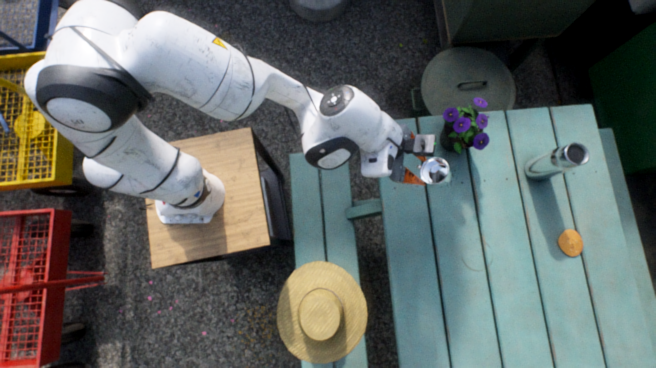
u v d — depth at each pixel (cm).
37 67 47.5
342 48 196.5
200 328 166.7
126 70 41.2
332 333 114.3
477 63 141.4
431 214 104.0
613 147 139.0
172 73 43.6
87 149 56.6
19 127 151.7
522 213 103.7
